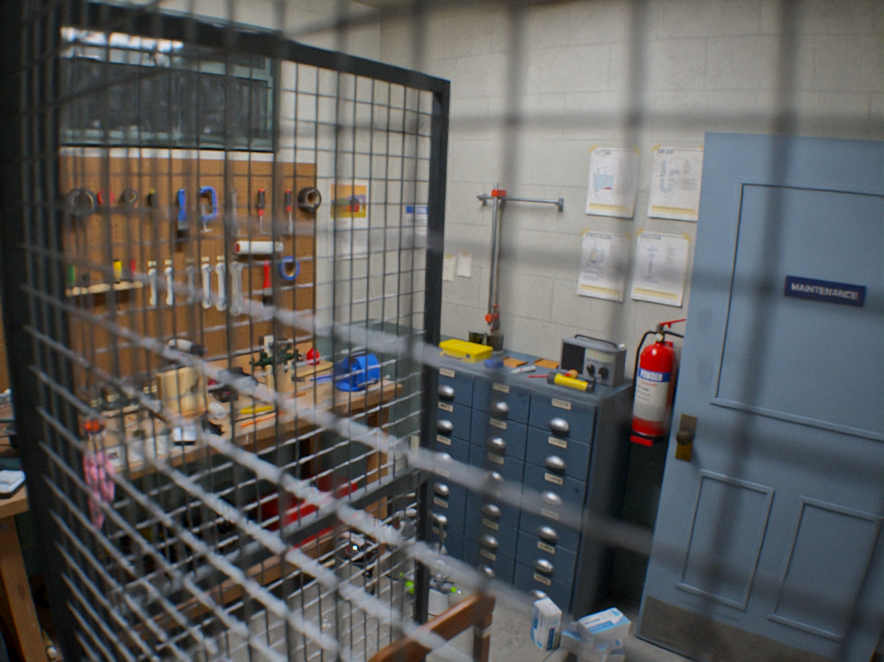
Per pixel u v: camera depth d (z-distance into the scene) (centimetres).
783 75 17.2
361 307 353.5
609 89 251.0
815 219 188.3
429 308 149.6
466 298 315.5
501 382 25.4
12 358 70.5
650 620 244.9
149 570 243.1
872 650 189.5
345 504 134.6
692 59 226.8
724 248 208.6
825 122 16.4
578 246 271.4
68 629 79.9
